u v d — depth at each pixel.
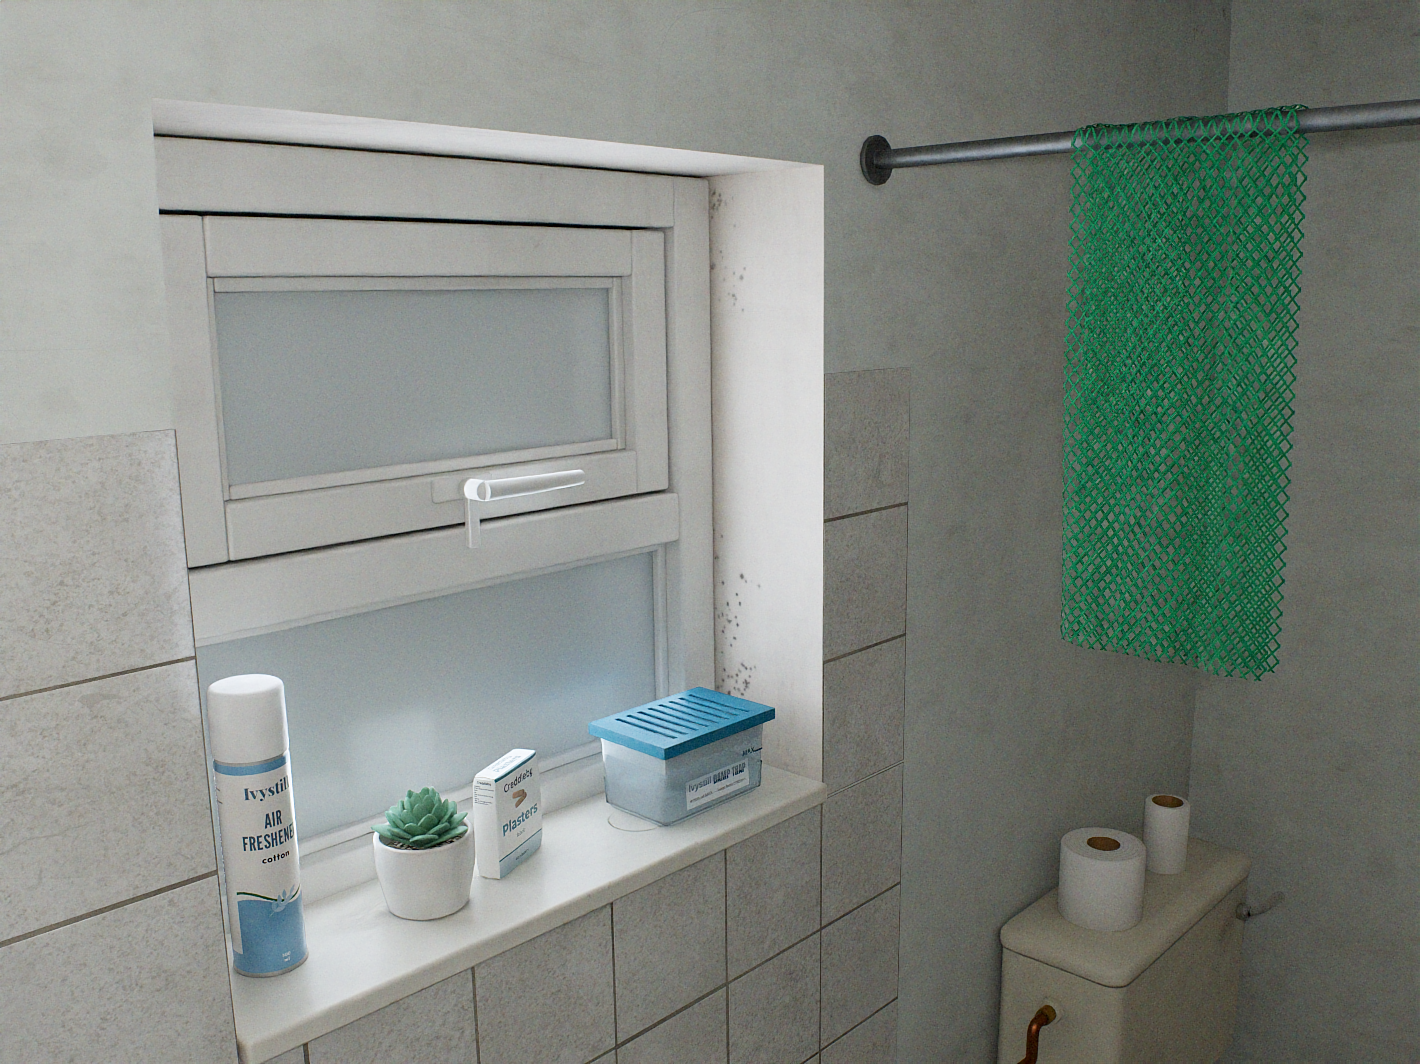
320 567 1.025
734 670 1.379
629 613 1.336
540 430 1.226
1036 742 1.656
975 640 1.509
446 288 1.114
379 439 1.096
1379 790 1.865
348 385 1.067
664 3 1.025
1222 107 1.865
